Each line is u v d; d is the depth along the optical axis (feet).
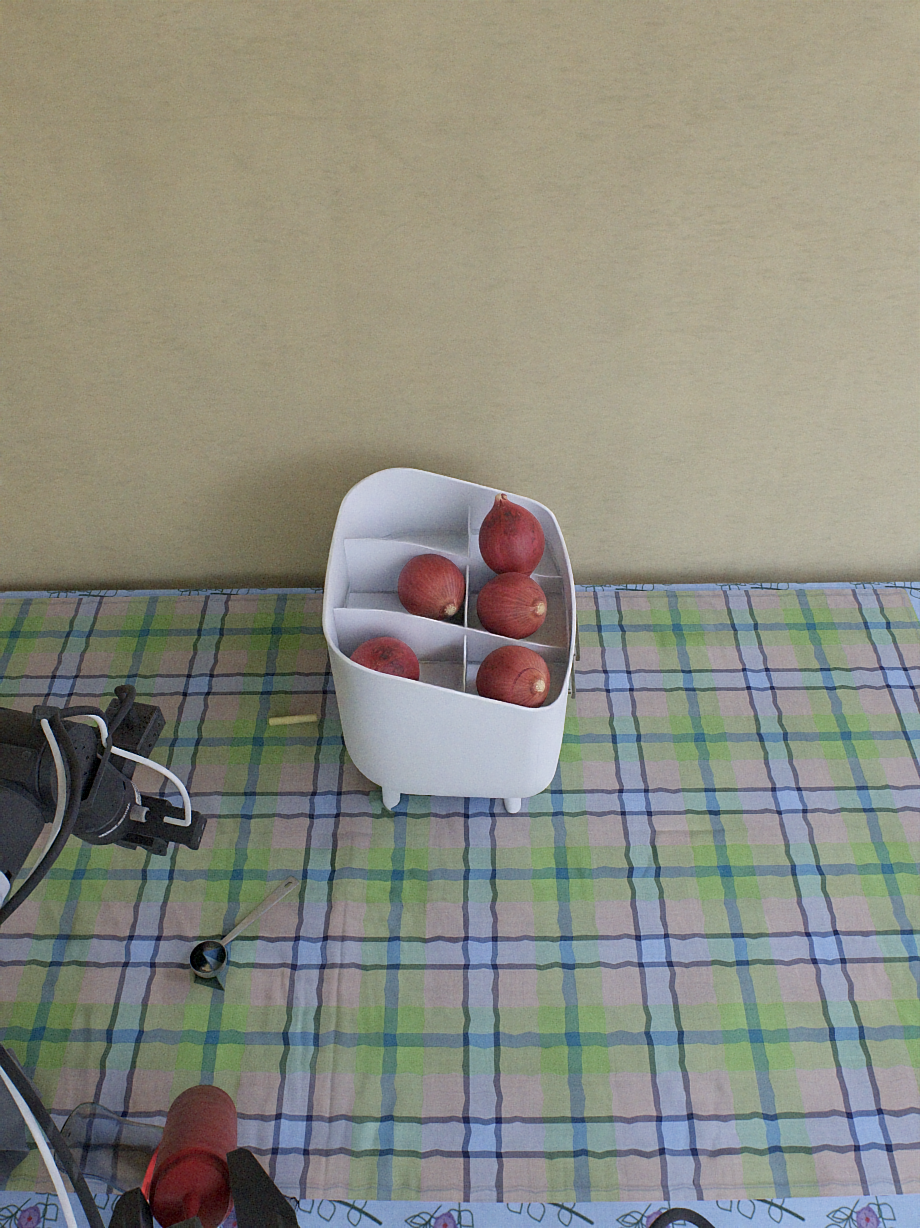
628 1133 2.869
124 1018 3.122
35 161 3.108
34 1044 3.070
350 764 3.744
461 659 3.391
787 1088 2.940
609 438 3.951
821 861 3.440
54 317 3.525
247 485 4.116
